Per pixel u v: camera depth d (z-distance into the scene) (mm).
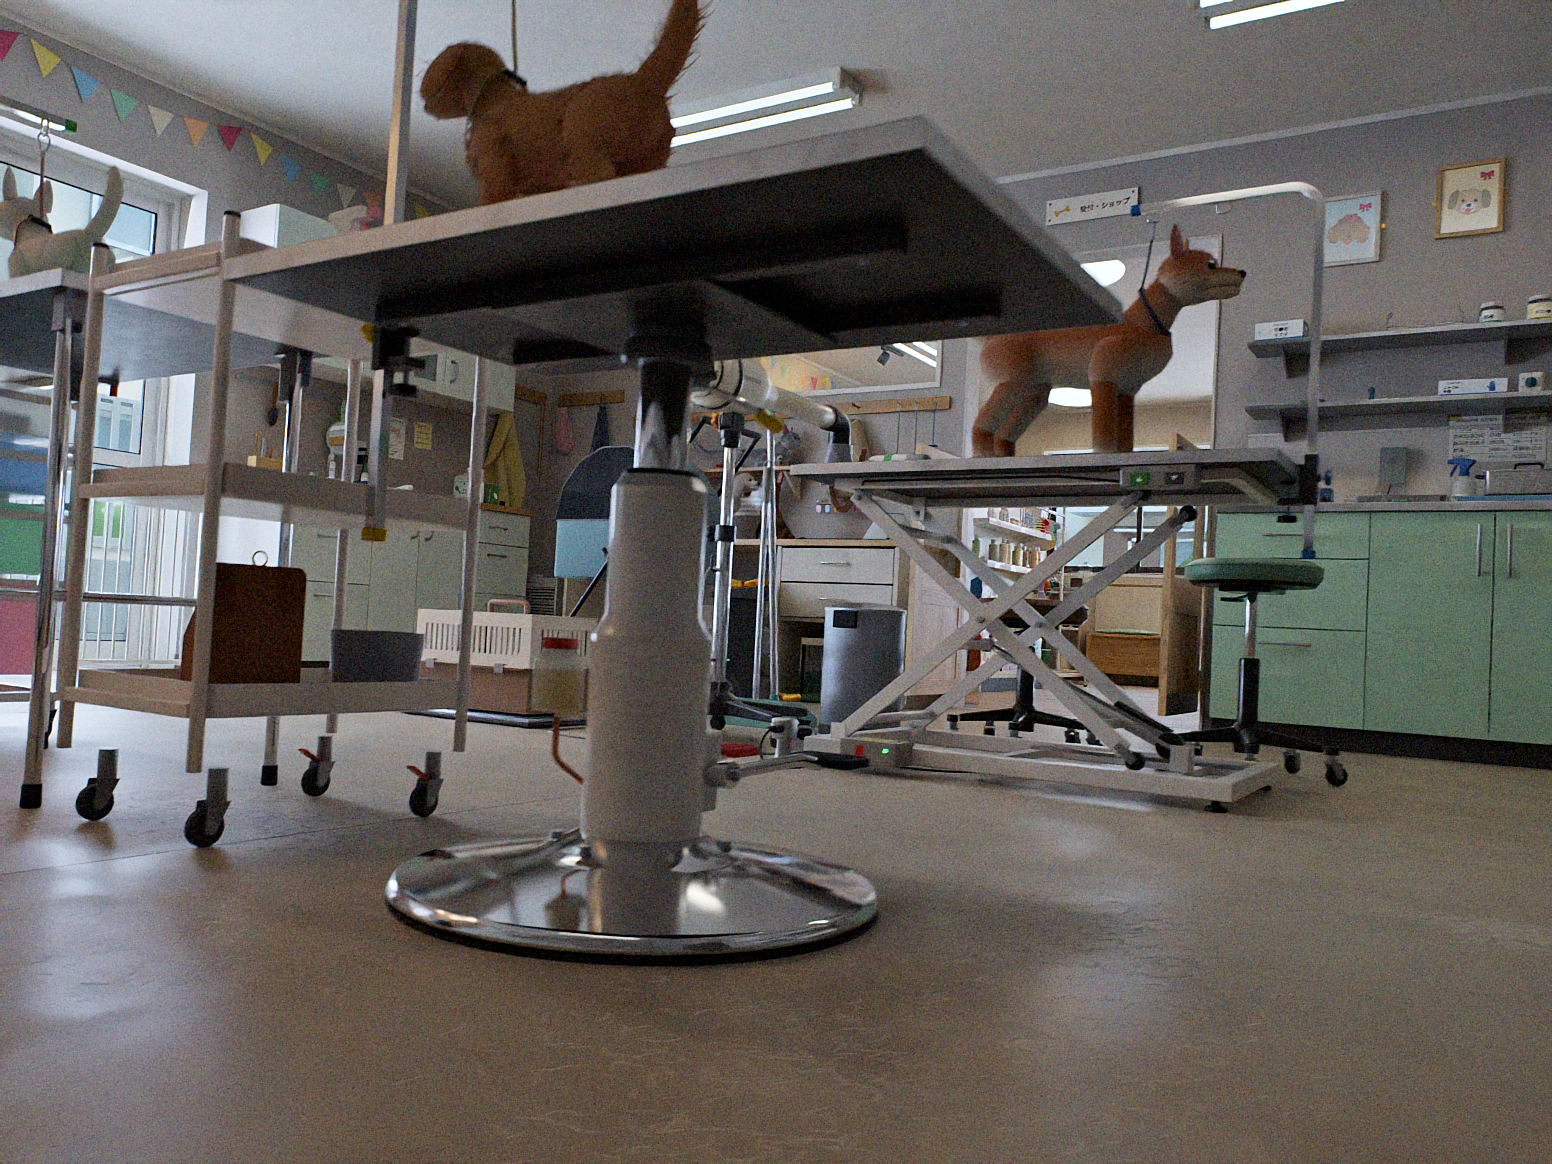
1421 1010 1076
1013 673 7573
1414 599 3915
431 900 1178
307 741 2718
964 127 4854
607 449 4094
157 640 4976
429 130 5171
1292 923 1398
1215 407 4805
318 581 5309
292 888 1310
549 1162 685
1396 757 3895
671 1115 760
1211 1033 980
